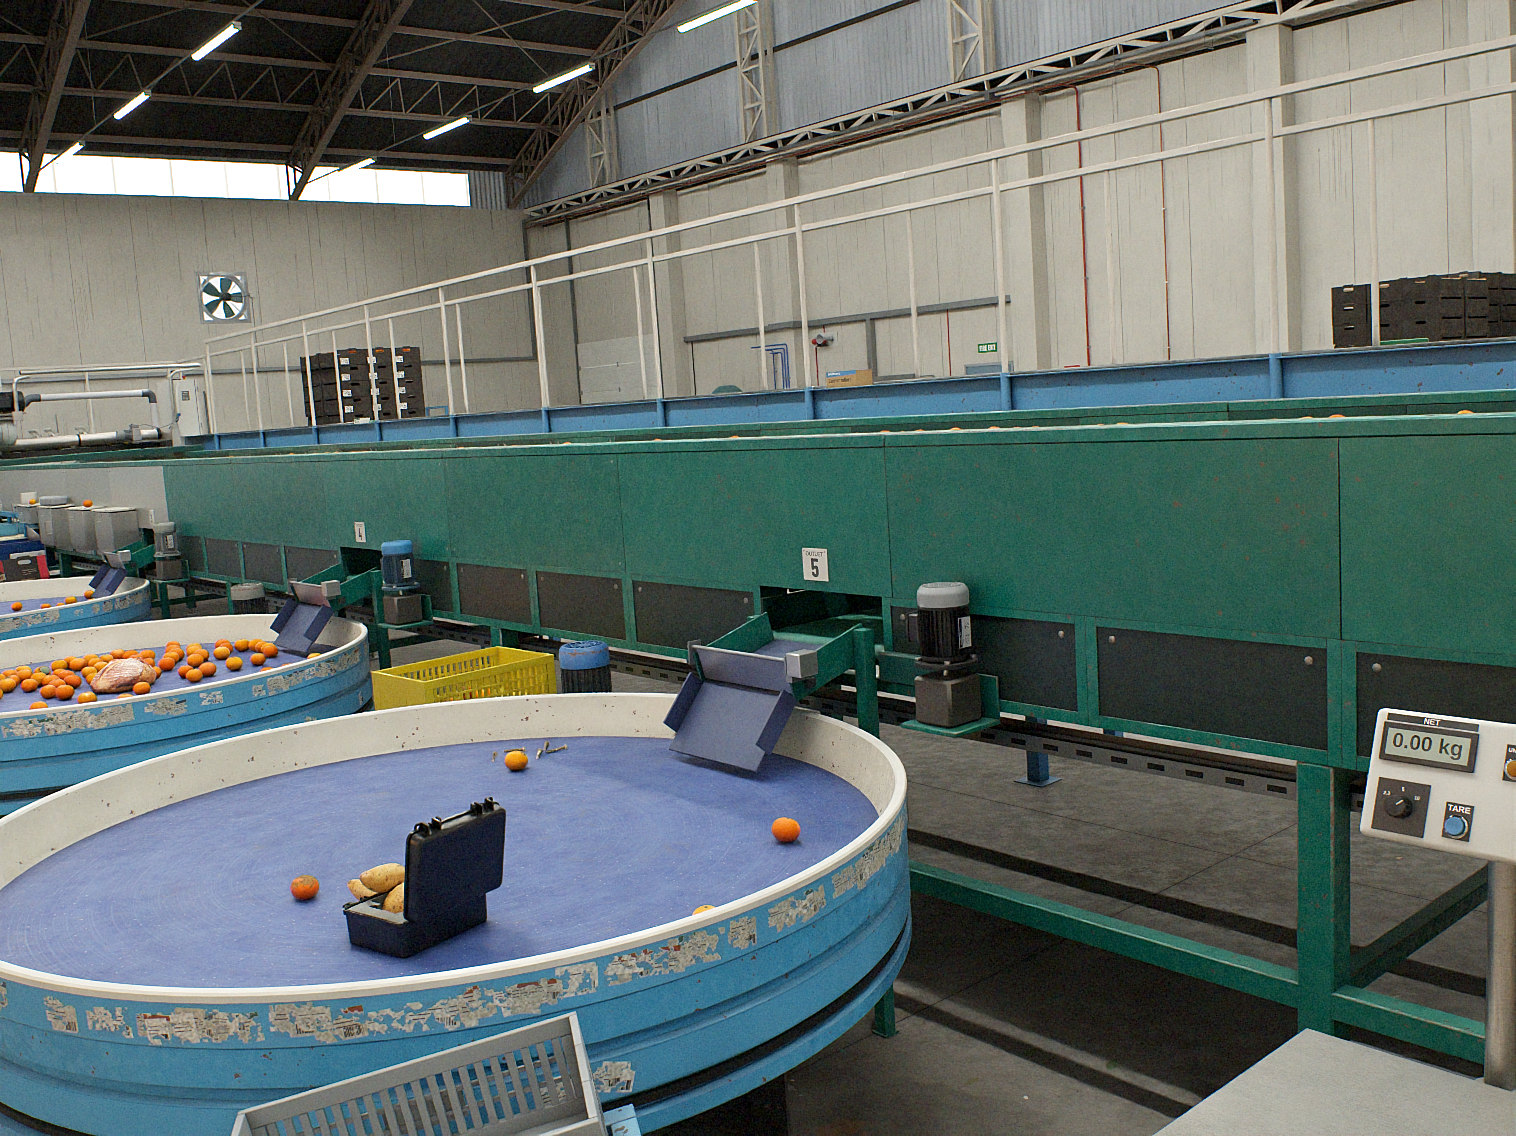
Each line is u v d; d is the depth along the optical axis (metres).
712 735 3.633
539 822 3.229
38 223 23.902
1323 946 2.751
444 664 4.846
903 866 2.840
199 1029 2.066
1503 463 2.365
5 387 23.711
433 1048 2.080
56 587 8.831
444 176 29.003
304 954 2.501
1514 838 1.615
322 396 14.010
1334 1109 1.689
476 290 29.583
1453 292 10.930
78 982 2.124
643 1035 2.213
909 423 5.711
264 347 26.663
